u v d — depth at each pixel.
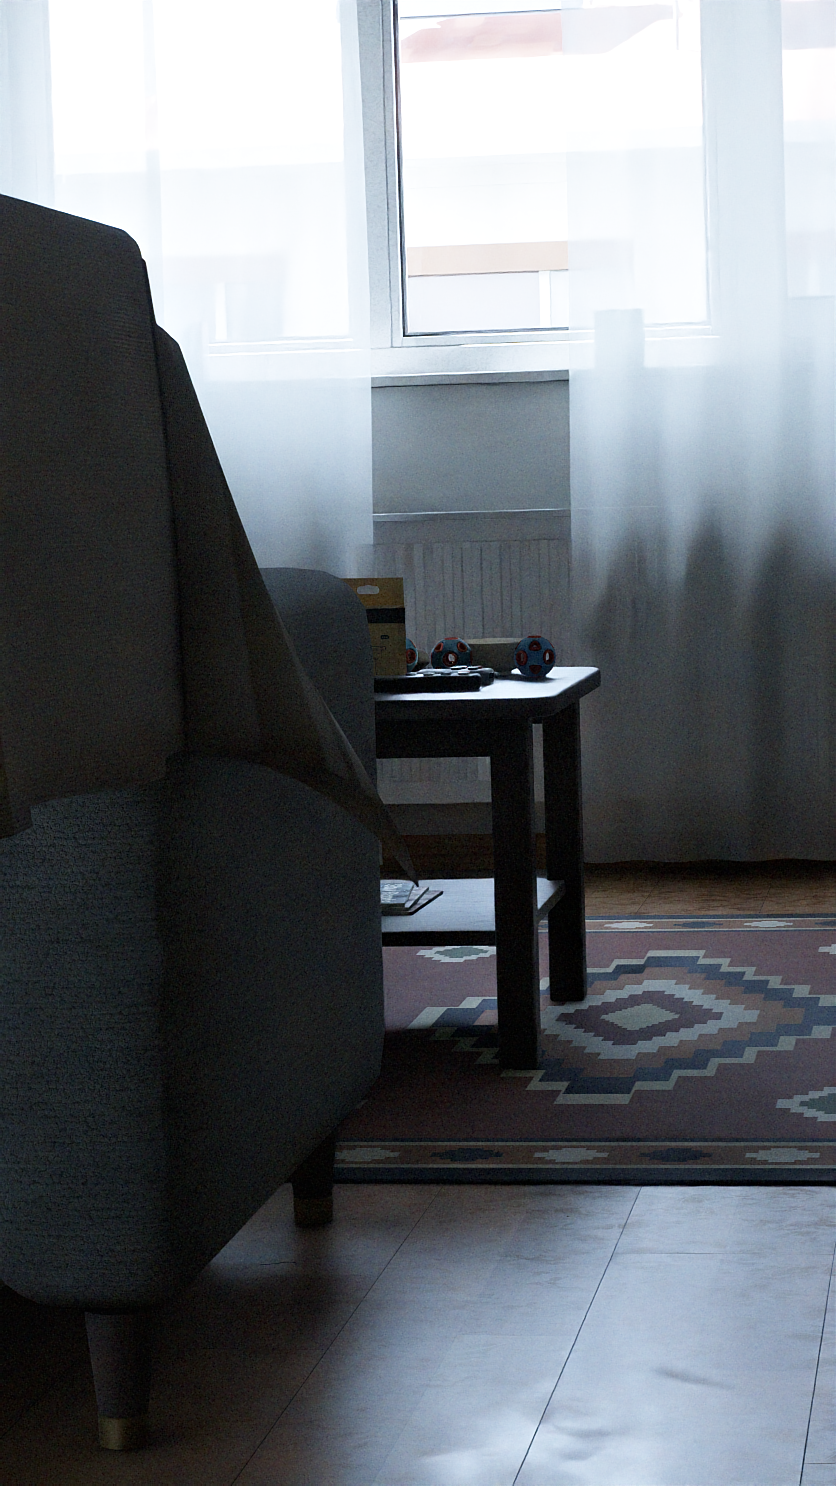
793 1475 2.267
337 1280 2.864
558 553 5.681
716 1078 3.744
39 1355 2.644
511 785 3.819
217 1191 2.386
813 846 5.610
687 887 5.531
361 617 3.037
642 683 5.661
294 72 5.653
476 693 3.878
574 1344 2.628
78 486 0.927
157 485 1.029
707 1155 3.321
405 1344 2.644
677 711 5.620
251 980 2.513
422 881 4.353
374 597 4.034
